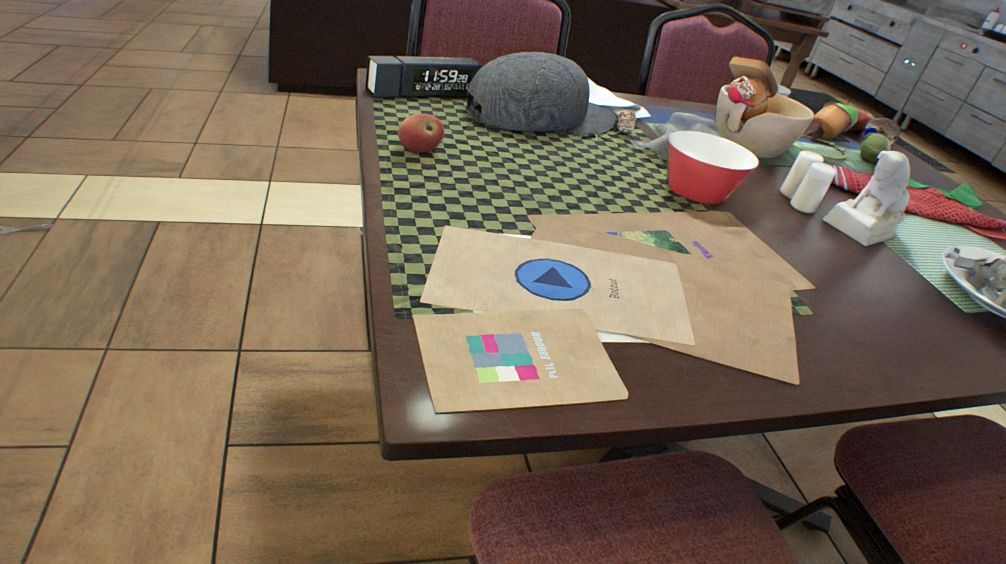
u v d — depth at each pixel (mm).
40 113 2329
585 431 523
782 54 6187
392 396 518
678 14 1644
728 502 800
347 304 1702
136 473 1141
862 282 832
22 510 1026
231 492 1154
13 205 1786
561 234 786
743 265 806
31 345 1349
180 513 1092
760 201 999
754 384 611
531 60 1029
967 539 799
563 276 706
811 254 874
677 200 940
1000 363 721
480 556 712
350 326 1630
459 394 532
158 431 1234
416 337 585
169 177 2089
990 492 879
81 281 1566
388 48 2853
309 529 1123
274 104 2770
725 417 565
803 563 1234
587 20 2958
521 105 1016
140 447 1192
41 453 1128
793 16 3425
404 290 640
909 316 778
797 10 3193
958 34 3929
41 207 1805
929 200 1104
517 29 1534
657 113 1282
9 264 1562
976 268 862
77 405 1241
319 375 1464
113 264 1650
